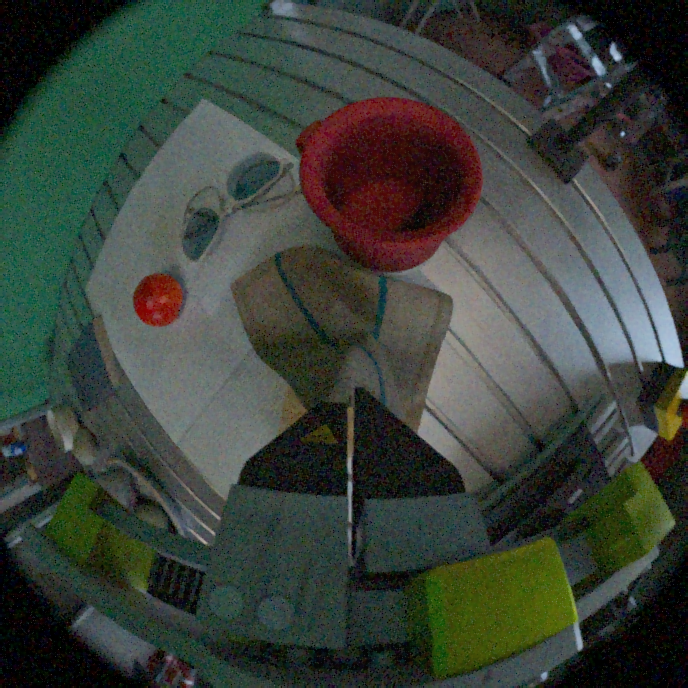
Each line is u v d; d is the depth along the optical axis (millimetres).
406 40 153
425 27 701
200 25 126
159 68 153
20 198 108
